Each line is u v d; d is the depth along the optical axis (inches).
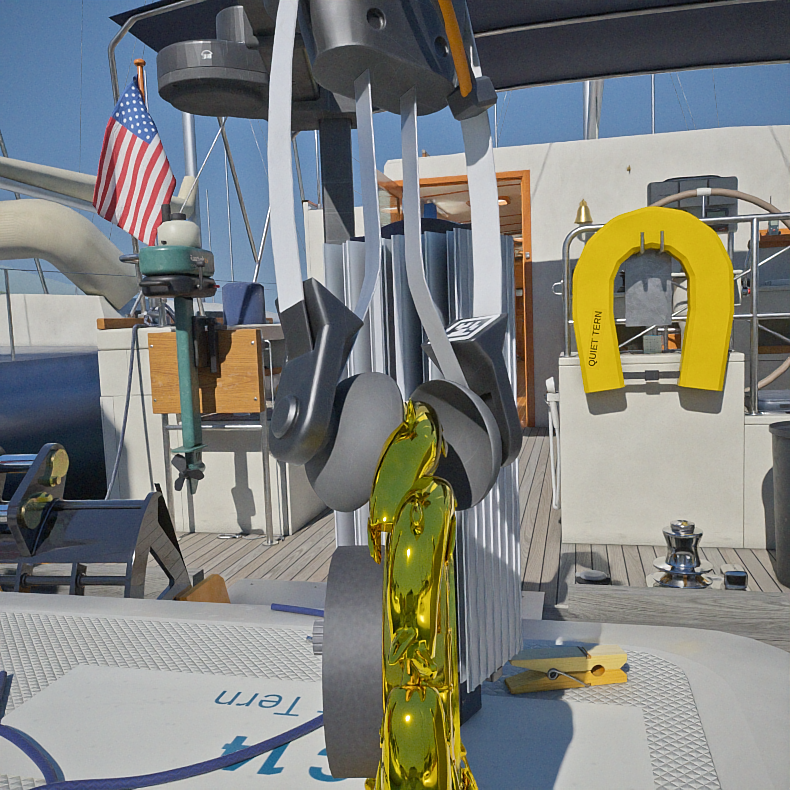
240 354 108.21
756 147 201.72
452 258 12.35
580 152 211.89
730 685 14.99
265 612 20.24
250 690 15.37
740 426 100.65
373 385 8.02
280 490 116.57
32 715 14.69
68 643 18.11
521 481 149.11
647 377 100.21
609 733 13.29
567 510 106.92
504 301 13.28
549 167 214.17
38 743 13.67
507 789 11.82
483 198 10.22
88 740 13.71
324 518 126.36
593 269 98.88
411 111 9.70
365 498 7.83
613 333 99.28
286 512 116.71
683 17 135.82
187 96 32.57
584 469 105.82
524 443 193.85
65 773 12.71
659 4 130.43
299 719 14.16
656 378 99.97
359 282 13.38
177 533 120.49
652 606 78.87
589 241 99.03
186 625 18.94
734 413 100.66
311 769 12.55
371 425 7.72
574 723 13.66
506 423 9.12
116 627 18.99
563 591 88.77
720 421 101.15
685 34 143.14
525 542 108.64
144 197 112.49
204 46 31.42
